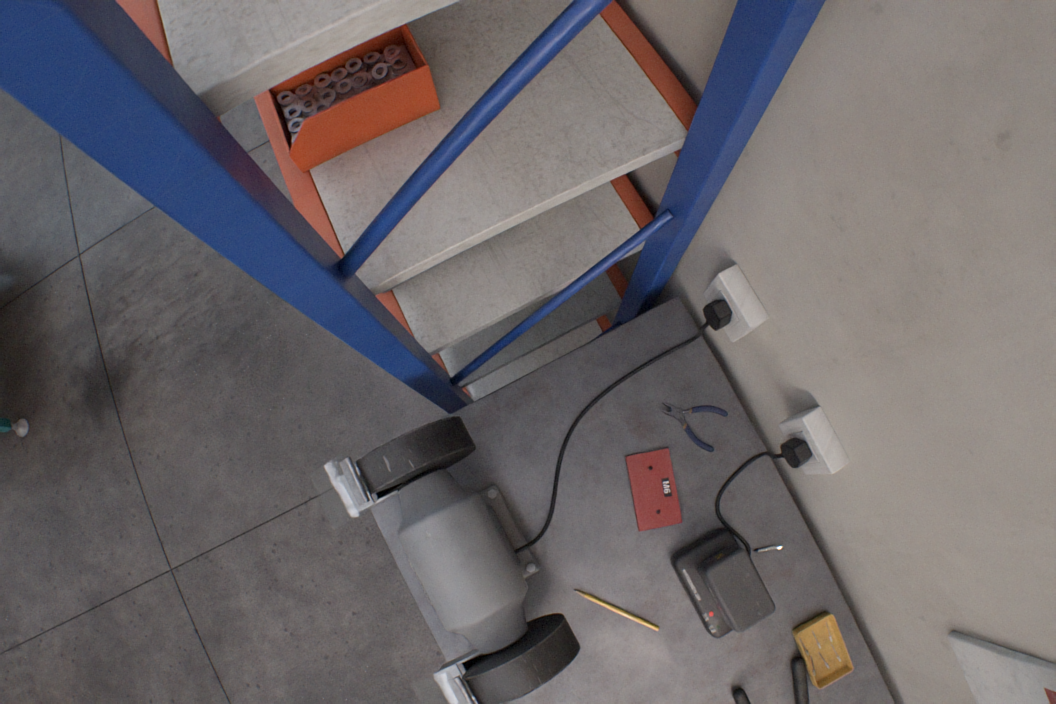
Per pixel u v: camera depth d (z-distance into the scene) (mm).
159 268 1904
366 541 1696
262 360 1824
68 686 1566
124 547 1683
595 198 914
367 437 1767
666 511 881
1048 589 414
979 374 419
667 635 849
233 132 2025
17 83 151
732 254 761
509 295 879
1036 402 367
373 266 574
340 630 1634
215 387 1805
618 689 831
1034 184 297
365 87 595
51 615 1622
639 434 921
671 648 845
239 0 270
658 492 888
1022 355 365
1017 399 386
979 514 483
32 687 1559
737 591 755
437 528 688
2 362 1831
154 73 202
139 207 1963
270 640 1624
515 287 882
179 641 1616
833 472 696
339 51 282
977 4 272
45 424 1777
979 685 557
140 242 1929
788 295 672
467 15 645
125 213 1959
